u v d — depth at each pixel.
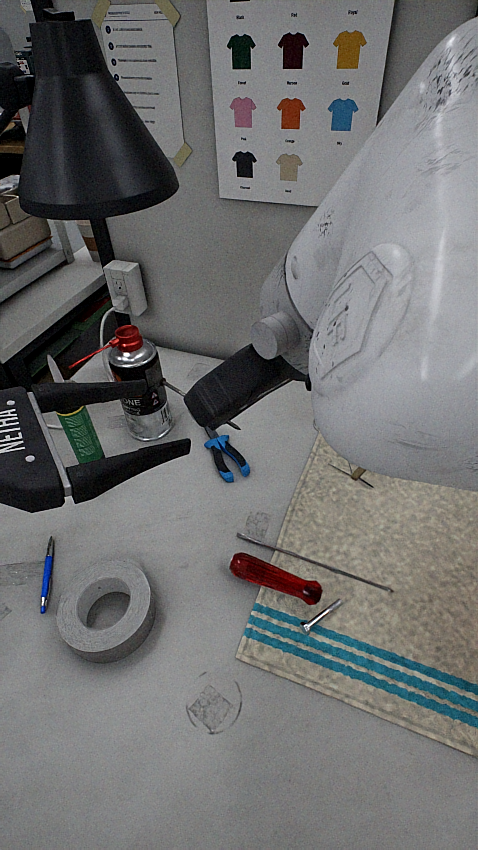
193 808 0.514
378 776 0.527
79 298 1.152
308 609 0.668
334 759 0.540
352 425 0.105
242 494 0.831
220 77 0.726
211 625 0.662
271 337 0.200
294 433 0.939
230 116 0.759
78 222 1.222
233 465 0.883
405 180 0.118
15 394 0.351
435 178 0.109
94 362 1.157
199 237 0.951
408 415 0.094
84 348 1.356
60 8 0.760
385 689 0.588
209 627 0.660
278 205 0.841
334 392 0.110
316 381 0.119
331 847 0.485
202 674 0.614
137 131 0.386
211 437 0.923
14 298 1.134
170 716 0.580
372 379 0.099
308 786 0.523
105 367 1.089
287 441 0.923
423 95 0.129
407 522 0.767
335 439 0.114
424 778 0.523
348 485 0.830
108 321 1.431
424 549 0.730
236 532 0.774
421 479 0.113
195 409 0.272
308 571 0.712
